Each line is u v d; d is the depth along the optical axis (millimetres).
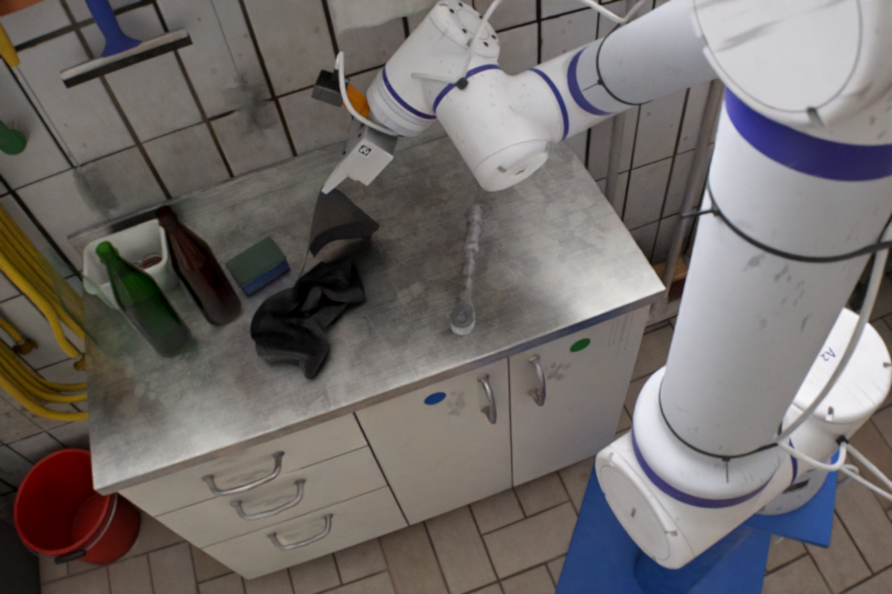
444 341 1116
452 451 1398
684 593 1545
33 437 1699
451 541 1749
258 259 1200
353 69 1211
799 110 306
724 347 495
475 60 831
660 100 1538
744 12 307
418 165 1349
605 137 1573
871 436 1783
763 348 473
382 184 1329
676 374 583
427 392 1167
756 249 411
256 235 1284
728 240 429
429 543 1751
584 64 780
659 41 634
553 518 1759
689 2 337
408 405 1180
